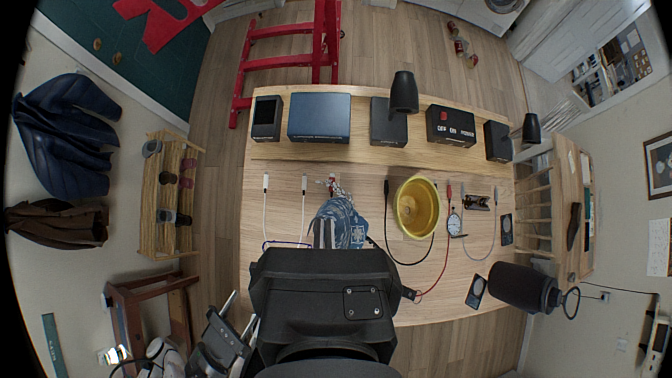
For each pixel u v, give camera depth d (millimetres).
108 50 428
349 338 91
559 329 845
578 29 649
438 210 386
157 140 867
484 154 481
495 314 1307
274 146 479
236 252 1348
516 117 1458
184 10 1045
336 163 488
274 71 1467
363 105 488
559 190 529
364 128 483
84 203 402
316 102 441
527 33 1190
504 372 1247
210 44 1507
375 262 139
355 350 88
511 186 486
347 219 329
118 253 673
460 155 480
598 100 1593
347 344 88
